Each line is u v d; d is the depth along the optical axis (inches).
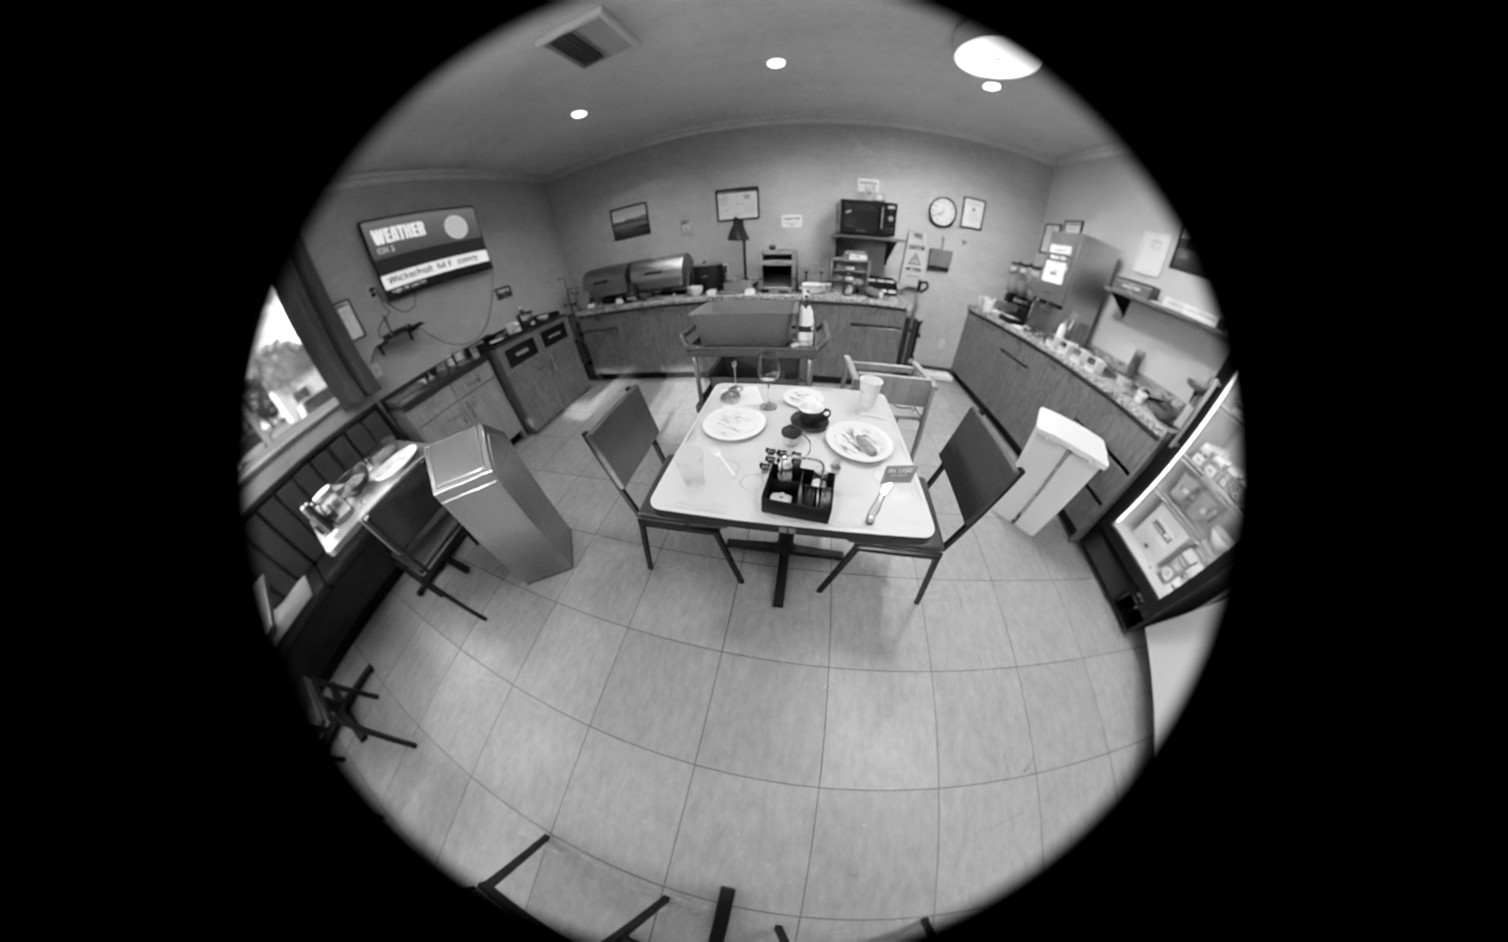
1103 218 38.09
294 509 27.79
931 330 108.17
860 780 26.25
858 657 39.90
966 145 56.08
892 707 33.21
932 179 68.70
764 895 15.89
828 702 35.25
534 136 51.05
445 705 30.51
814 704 35.27
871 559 53.51
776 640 43.48
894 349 95.58
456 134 33.37
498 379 83.02
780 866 18.75
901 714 32.17
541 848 17.84
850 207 73.84
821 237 94.37
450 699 31.56
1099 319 50.44
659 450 52.23
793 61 35.49
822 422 38.21
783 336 50.46
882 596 47.41
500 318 89.28
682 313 102.67
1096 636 31.28
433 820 15.57
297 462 28.97
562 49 21.97
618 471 38.71
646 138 73.95
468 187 56.90
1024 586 43.26
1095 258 40.20
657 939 10.80
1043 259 68.70
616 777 27.47
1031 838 13.33
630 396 42.22
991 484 27.73
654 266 98.32
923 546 35.56
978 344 92.55
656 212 96.49
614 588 51.70
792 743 31.32
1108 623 31.99
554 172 83.12
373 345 46.19
